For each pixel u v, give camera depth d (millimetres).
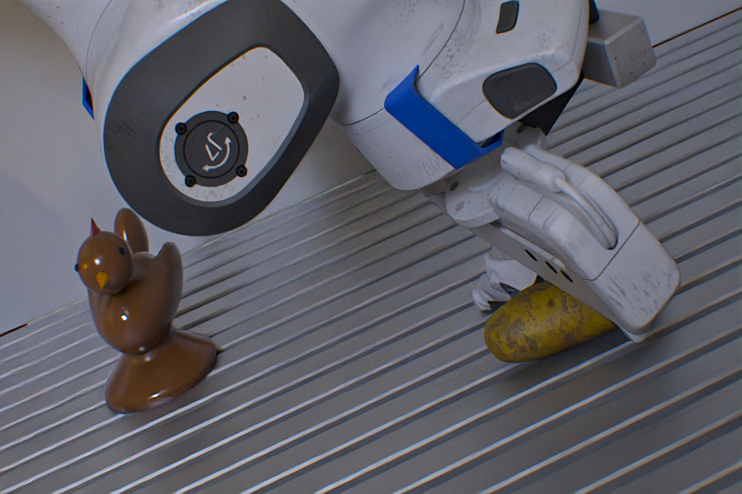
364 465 596
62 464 717
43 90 928
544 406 588
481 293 701
